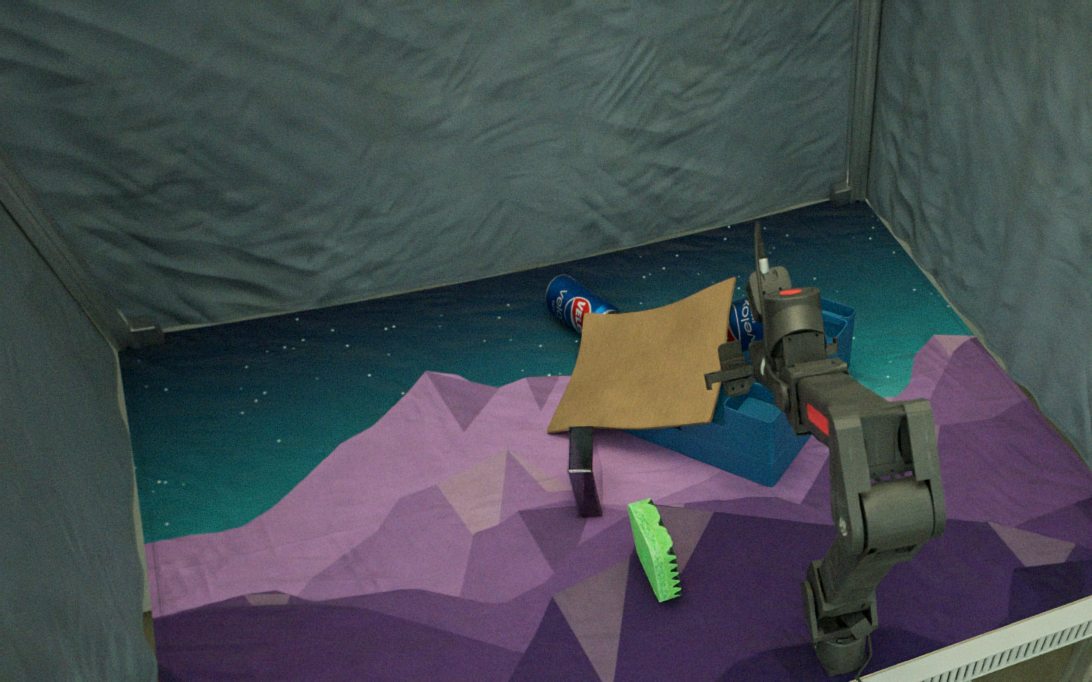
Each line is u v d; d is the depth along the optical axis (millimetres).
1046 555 1244
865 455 777
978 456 1352
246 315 1504
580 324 1455
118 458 1285
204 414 1381
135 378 1419
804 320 990
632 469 1336
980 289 1472
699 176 1602
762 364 1090
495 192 1499
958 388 1436
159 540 1247
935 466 789
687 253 1629
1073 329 1280
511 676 1131
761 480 1313
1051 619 1186
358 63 1326
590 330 1433
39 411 1138
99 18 1217
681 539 1261
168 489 1298
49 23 1205
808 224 1678
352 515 1278
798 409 973
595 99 1458
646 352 1368
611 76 1442
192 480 1308
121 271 1409
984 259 1438
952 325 1521
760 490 1314
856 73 1558
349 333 1492
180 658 1144
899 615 1186
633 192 1574
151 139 1312
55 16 1203
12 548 948
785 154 1634
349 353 1465
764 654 1151
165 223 1380
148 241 1393
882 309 1545
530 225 1556
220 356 1452
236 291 1475
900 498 789
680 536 1264
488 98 1409
